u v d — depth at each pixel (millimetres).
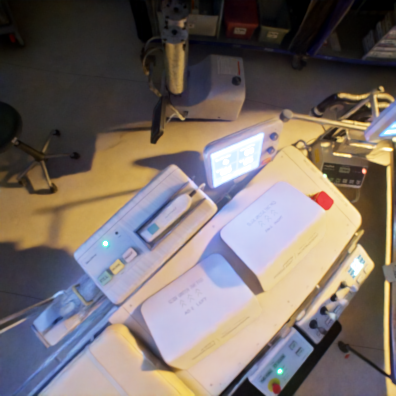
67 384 590
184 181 488
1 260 1419
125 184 1607
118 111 1731
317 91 1931
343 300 715
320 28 1542
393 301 1140
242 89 1440
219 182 732
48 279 1419
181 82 1378
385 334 1498
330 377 1408
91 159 1629
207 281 721
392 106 529
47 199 1538
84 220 1529
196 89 1573
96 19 1941
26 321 1349
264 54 1980
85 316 538
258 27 1739
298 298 765
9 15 1670
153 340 702
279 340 737
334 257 808
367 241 1648
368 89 1997
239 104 1531
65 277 1433
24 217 1496
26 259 1435
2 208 1497
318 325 750
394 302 1139
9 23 1653
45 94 1725
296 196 794
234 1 1634
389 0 1892
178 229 465
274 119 635
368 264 819
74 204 1547
